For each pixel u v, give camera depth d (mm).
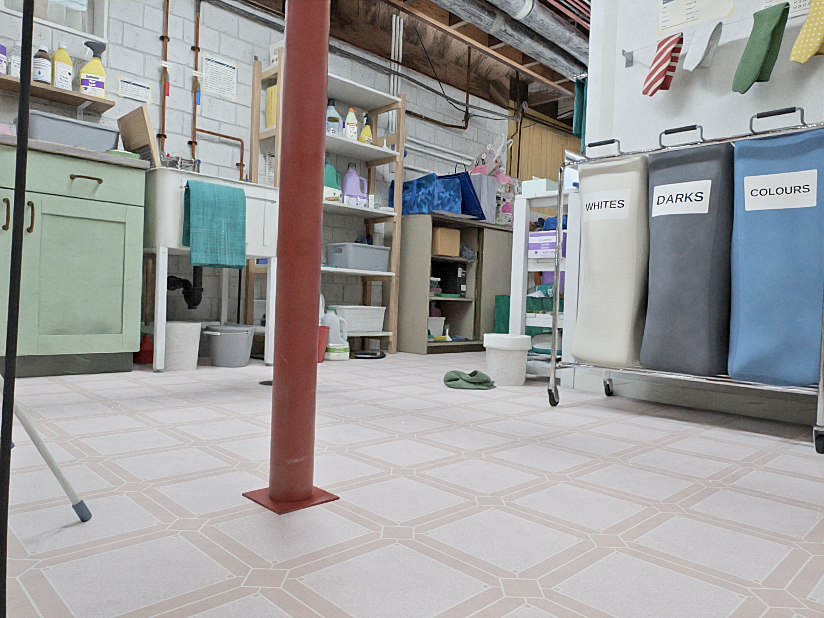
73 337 2275
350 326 3565
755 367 1649
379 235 4055
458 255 3991
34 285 2177
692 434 1664
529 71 4466
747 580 768
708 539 901
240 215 2604
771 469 1321
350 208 3510
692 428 1749
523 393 2310
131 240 2410
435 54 4667
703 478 1229
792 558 843
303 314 979
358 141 3496
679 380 2169
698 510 1030
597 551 841
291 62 972
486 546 843
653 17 2258
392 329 3759
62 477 853
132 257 2416
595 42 2429
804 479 1251
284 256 978
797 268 1580
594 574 768
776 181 1622
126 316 2408
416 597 691
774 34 1910
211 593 682
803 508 1063
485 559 800
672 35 2124
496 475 1194
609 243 1925
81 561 749
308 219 977
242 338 2774
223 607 652
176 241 2504
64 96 2579
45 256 2205
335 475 1152
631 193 1902
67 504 943
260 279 3431
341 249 3782
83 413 1631
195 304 2843
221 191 2551
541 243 2616
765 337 1633
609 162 1962
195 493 1018
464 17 3354
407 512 966
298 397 980
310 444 999
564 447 1452
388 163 3799
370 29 4208
